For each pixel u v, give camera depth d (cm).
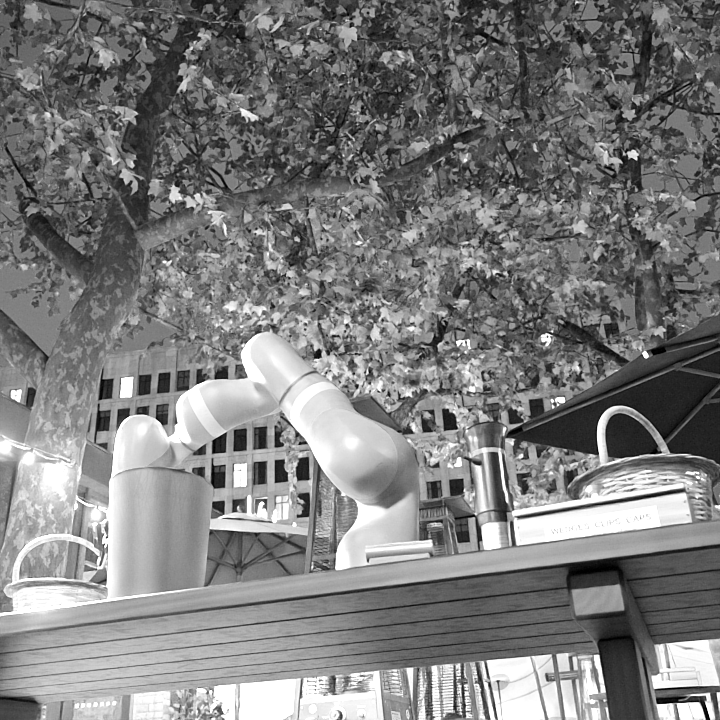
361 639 147.8
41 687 185.9
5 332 768.1
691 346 389.8
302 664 171.8
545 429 438.4
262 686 1180.4
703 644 1145.2
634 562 105.4
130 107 683.2
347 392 1105.9
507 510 153.7
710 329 360.8
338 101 983.2
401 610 126.2
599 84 999.2
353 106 870.0
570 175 825.0
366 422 180.3
